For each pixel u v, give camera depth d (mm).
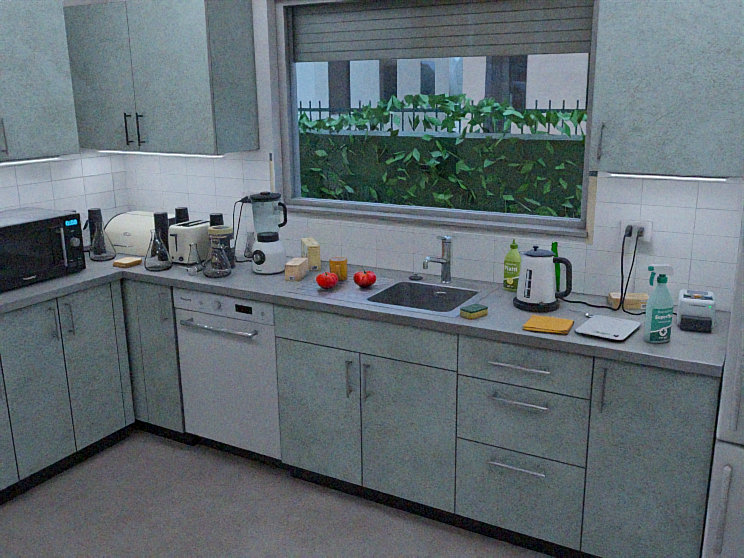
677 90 2369
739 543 2271
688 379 2309
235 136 3525
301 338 3068
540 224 3123
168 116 3503
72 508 3133
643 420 2413
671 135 2409
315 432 3151
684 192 2740
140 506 3141
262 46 3550
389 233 3424
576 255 3002
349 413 3032
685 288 2817
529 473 2626
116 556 2807
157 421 3665
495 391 2665
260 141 3688
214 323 3316
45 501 3189
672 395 2346
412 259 3395
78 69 3737
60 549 2854
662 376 2348
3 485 3100
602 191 2890
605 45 2447
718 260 2735
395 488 3001
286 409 3205
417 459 2912
